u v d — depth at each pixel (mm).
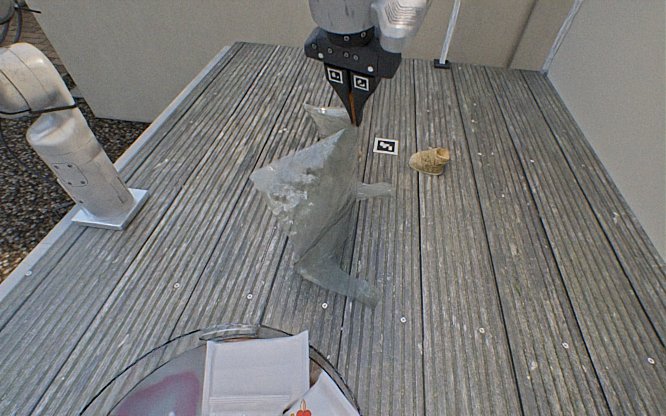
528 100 1158
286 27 1744
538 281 661
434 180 851
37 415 472
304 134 962
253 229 717
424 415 494
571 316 613
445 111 1083
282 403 419
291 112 1038
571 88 1123
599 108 970
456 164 900
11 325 556
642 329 602
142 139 917
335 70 373
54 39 1935
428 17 1636
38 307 579
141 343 546
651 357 568
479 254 699
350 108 430
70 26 1867
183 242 686
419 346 563
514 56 1706
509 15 1592
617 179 867
